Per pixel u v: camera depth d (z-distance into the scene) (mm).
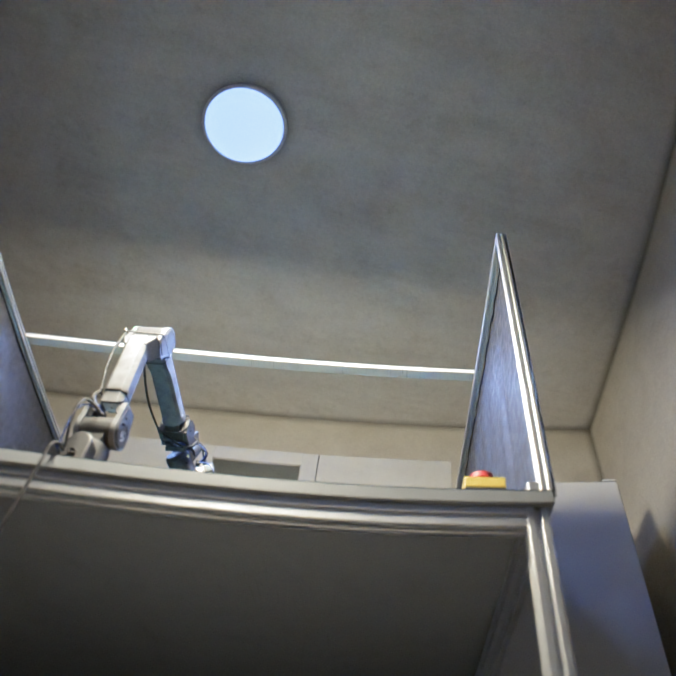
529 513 932
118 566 1025
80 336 3137
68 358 3211
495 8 2419
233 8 2381
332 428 3392
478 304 3082
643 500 2652
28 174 2683
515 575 984
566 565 2055
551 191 2803
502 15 2433
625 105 2621
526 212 2849
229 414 3388
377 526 913
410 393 3355
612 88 2585
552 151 2713
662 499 2461
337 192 2776
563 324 3159
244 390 3327
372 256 2936
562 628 766
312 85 2545
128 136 2617
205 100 2556
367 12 2412
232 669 1229
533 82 2566
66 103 2532
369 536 975
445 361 3251
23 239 2846
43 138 2603
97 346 1843
